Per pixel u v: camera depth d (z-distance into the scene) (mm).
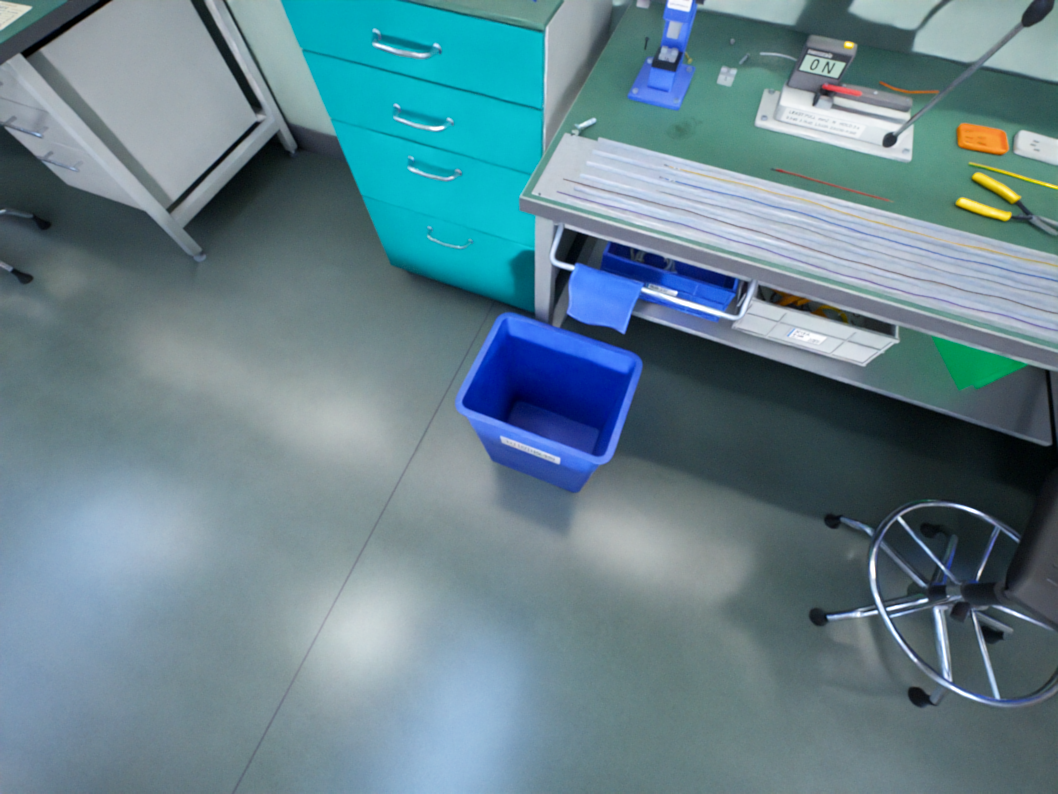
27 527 1349
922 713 1162
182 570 1300
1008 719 1157
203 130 1661
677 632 1238
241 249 1808
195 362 1589
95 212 1890
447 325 1659
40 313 1674
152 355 1600
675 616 1255
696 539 1342
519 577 1296
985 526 1361
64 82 1266
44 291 1717
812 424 1499
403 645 1222
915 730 1146
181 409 1513
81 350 1608
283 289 1725
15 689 1176
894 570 1308
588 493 1399
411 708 1162
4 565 1304
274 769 1108
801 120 881
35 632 1232
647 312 1422
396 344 1624
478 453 1452
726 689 1182
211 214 1888
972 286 738
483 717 1154
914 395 1303
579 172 848
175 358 1595
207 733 1138
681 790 1094
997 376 1249
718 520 1366
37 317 1666
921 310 721
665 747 1130
